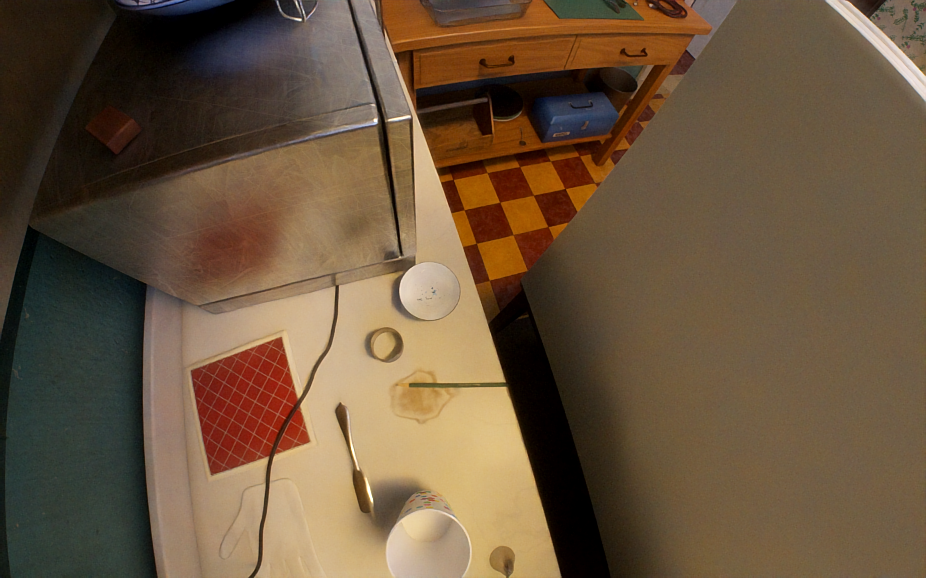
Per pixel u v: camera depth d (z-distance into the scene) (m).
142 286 0.452
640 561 0.361
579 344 0.475
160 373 0.412
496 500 0.392
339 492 0.400
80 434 0.284
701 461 0.256
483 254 1.510
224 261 0.346
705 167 0.214
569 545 0.864
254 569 0.358
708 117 0.200
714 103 0.191
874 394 0.113
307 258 0.392
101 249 0.262
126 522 0.299
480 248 1.522
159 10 0.253
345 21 0.280
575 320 0.475
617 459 0.408
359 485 0.397
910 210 0.090
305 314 0.498
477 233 1.553
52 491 0.229
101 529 0.264
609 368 0.404
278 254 0.364
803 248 0.152
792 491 0.162
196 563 0.349
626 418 0.378
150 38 0.294
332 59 0.256
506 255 1.506
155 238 0.274
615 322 0.376
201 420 0.431
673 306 0.277
